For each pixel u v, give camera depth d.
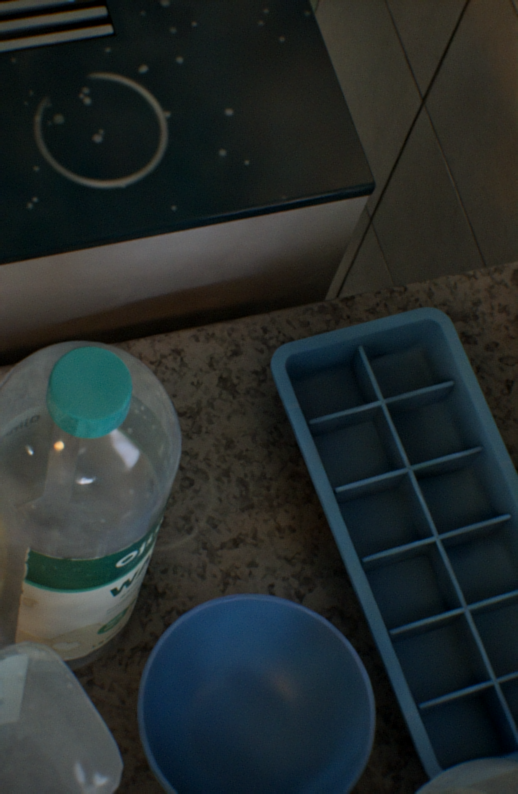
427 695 1.003
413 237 1.541
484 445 1.044
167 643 0.943
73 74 1.037
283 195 1.027
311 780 0.955
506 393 1.091
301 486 1.045
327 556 1.030
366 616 0.984
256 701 0.979
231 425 1.054
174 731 0.960
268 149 1.037
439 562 1.018
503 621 1.028
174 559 1.015
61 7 1.102
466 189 1.407
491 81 1.320
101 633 0.921
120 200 1.009
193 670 0.972
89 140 1.021
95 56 1.045
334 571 1.027
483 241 1.396
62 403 0.718
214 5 1.072
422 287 1.111
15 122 1.019
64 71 1.037
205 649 0.972
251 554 1.024
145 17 1.061
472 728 1.000
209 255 1.065
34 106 1.025
